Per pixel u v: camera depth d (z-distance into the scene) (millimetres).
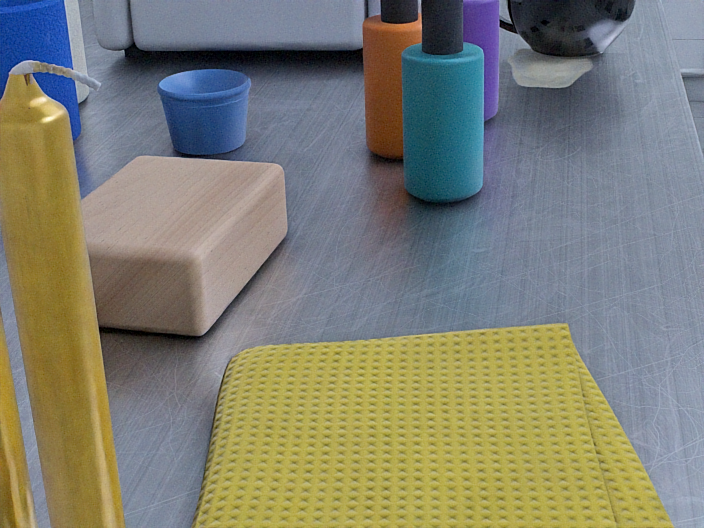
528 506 429
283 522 425
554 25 974
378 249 669
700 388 521
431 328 581
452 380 512
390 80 774
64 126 318
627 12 984
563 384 504
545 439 468
